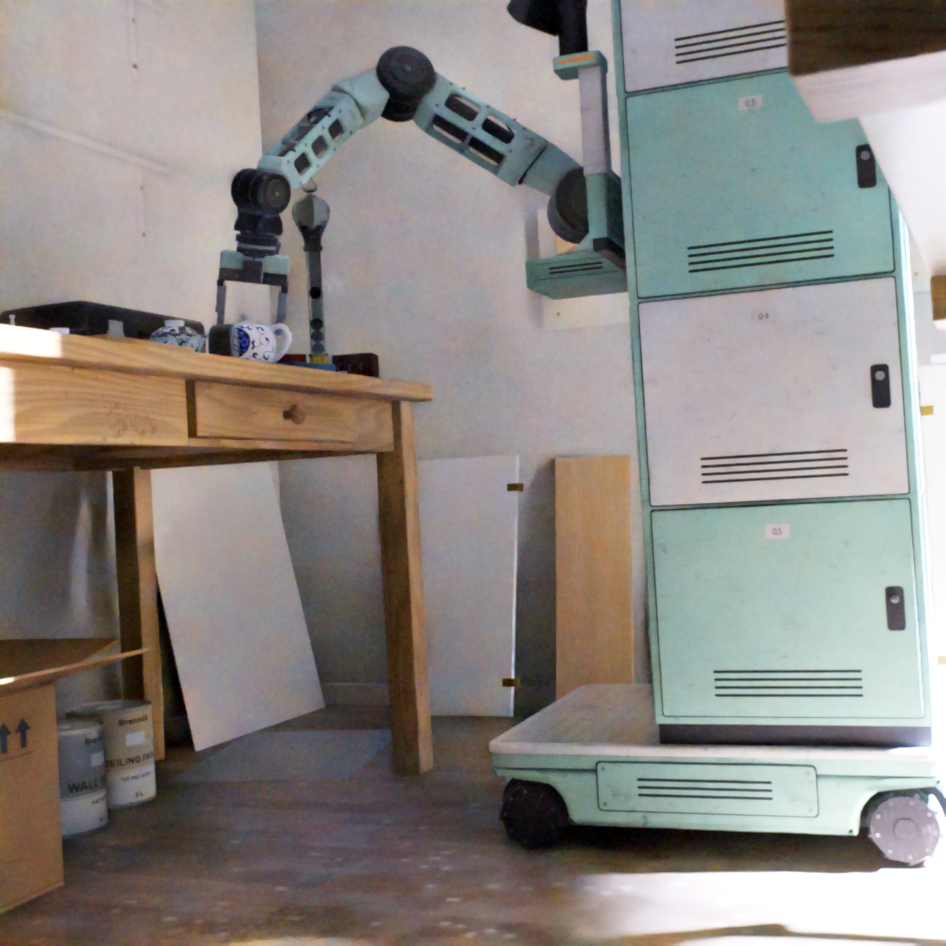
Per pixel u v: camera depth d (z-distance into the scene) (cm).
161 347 174.5
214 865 190.7
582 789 184.7
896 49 44.4
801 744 175.8
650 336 182.6
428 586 319.4
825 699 174.0
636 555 307.4
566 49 192.8
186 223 314.9
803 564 175.1
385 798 227.8
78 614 270.1
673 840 190.7
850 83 46.9
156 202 304.3
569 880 173.8
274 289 347.5
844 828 172.4
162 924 164.5
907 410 171.1
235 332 202.4
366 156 336.8
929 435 245.0
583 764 184.7
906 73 46.1
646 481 183.0
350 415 230.0
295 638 330.5
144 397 178.1
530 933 153.7
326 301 341.2
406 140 332.2
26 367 157.1
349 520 338.1
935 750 168.9
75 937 161.3
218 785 246.1
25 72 265.8
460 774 244.3
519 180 225.4
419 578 250.6
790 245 176.1
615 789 182.7
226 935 158.7
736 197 178.7
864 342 172.7
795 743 176.0
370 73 219.1
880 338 172.0
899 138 72.0
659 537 181.9
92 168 283.5
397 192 333.1
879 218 172.2
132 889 180.7
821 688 174.1
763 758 176.1
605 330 310.8
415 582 248.9
